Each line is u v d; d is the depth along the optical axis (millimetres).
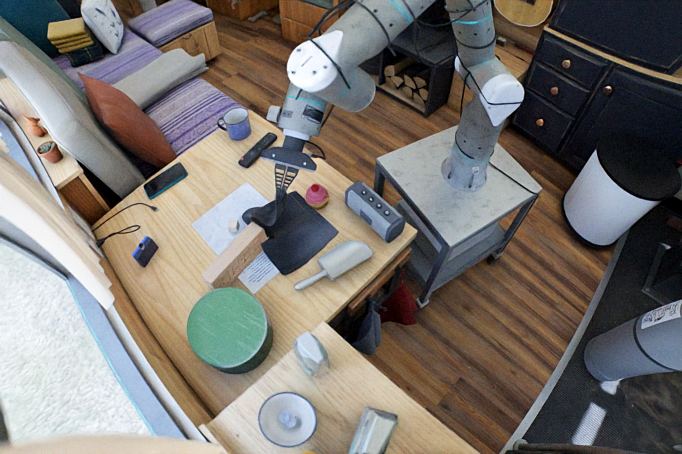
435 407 1285
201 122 1454
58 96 863
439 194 1138
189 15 2084
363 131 2058
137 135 1066
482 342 1420
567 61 1464
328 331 697
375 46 624
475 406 1278
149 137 1128
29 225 413
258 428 593
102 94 1038
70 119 805
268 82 2333
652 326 1009
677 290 1411
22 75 926
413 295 1539
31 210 412
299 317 871
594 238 1568
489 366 1363
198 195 1067
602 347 1242
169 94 1583
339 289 910
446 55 1842
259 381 642
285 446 538
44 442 155
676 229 1712
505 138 2056
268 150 824
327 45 609
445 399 1300
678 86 1260
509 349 1397
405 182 1163
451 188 1152
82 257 545
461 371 1359
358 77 709
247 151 1160
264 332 765
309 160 842
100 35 1761
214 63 2511
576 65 1467
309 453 472
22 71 935
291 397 598
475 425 1236
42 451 157
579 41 1402
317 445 579
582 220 1568
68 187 905
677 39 1179
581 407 1240
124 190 1074
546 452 910
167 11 2150
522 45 1847
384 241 982
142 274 925
